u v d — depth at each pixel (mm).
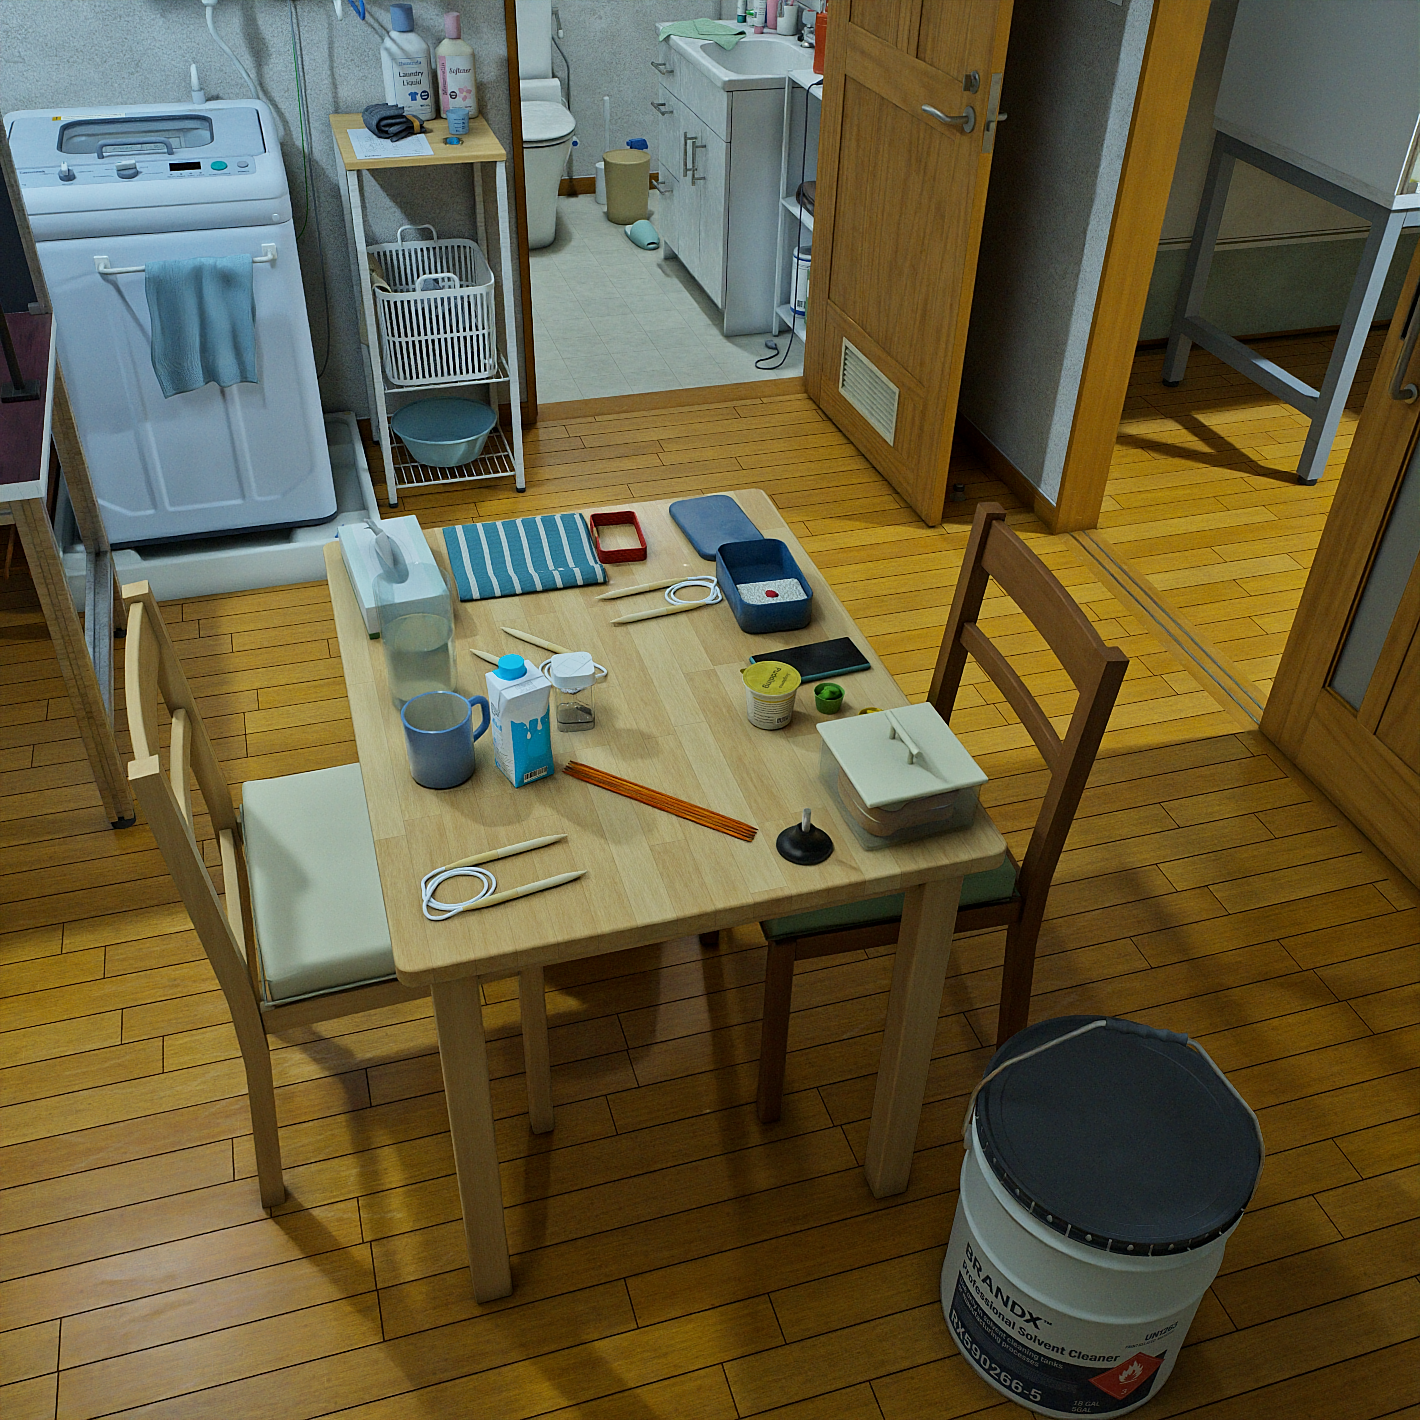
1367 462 2541
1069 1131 1684
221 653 3103
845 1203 2052
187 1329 1876
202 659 3083
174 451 3178
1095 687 1782
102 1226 1993
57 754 2814
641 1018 2316
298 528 3382
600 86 5471
